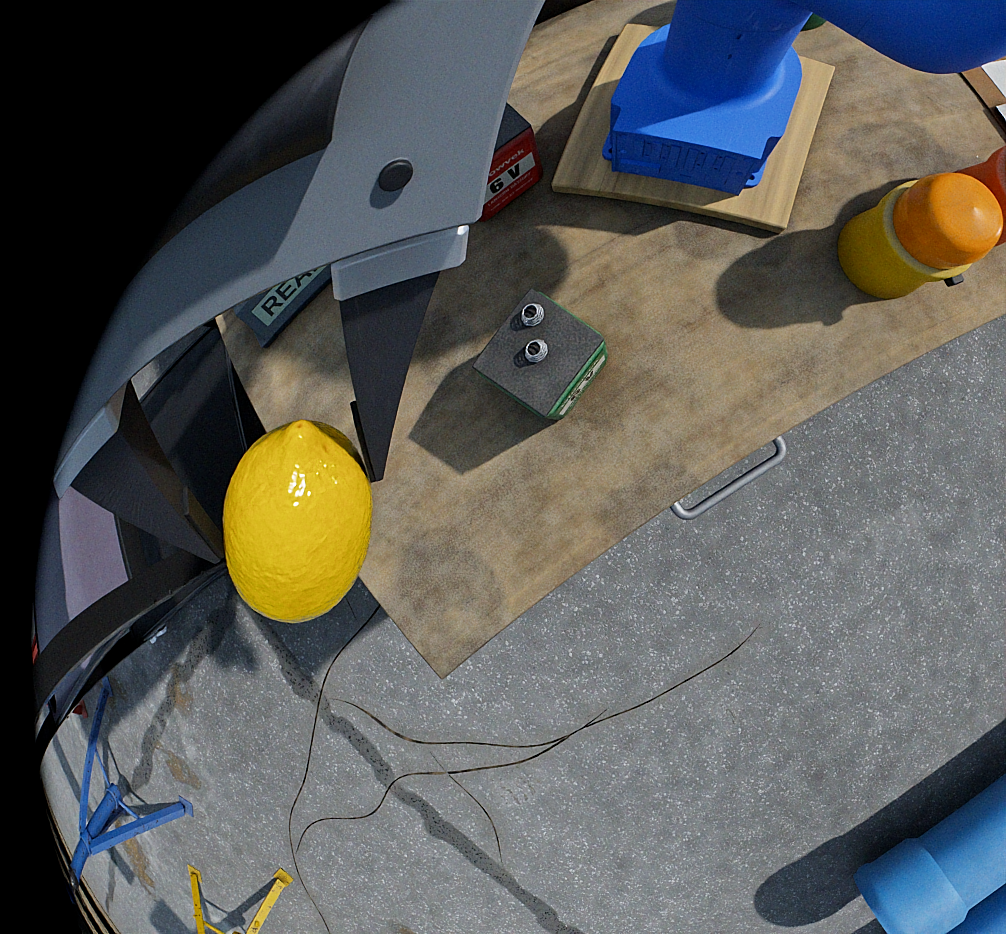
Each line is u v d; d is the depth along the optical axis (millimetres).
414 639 425
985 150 399
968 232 304
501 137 227
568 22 240
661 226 365
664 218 363
